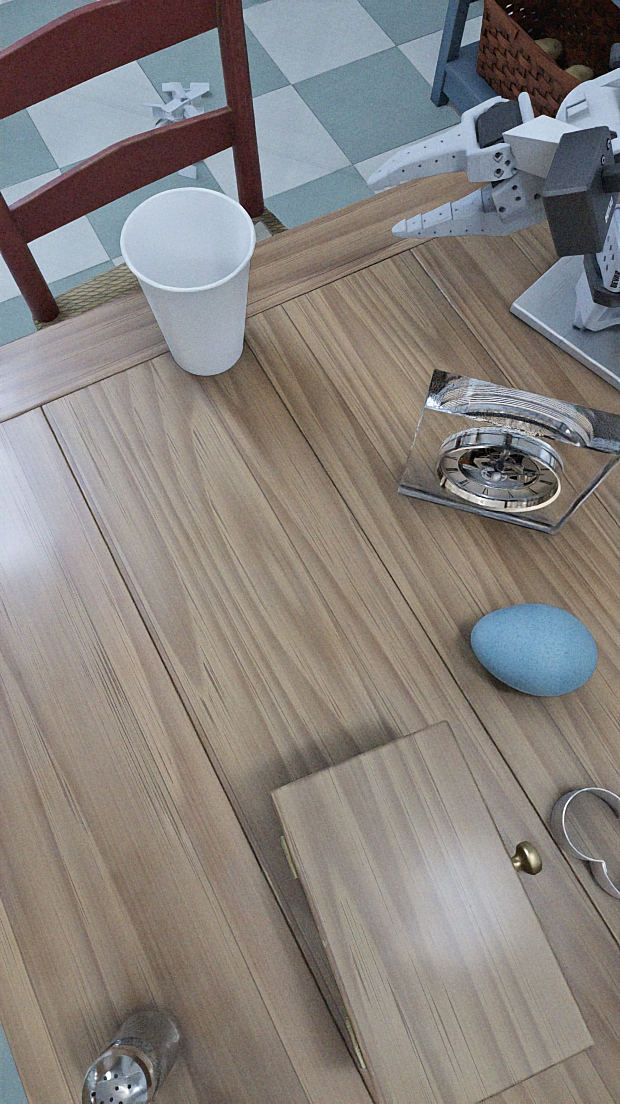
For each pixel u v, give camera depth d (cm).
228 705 47.9
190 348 53.3
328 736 47.3
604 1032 41.5
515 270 61.6
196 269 55.0
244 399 56.5
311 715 47.7
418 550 52.1
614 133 38.9
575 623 44.8
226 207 49.5
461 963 33.2
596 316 53.4
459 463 48.5
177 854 44.5
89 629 49.6
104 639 49.4
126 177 88.0
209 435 55.3
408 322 59.5
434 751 36.6
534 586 51.3
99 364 57.5
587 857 42.8
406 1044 32.0
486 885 34.4
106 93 175.1
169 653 49.1
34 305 92.7
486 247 62.5
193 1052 40.8
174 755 46.7
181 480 53.9
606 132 34.4
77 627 49.7
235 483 53.9
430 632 49.9
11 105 74.8
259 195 100.0
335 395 56.8
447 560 51.9
